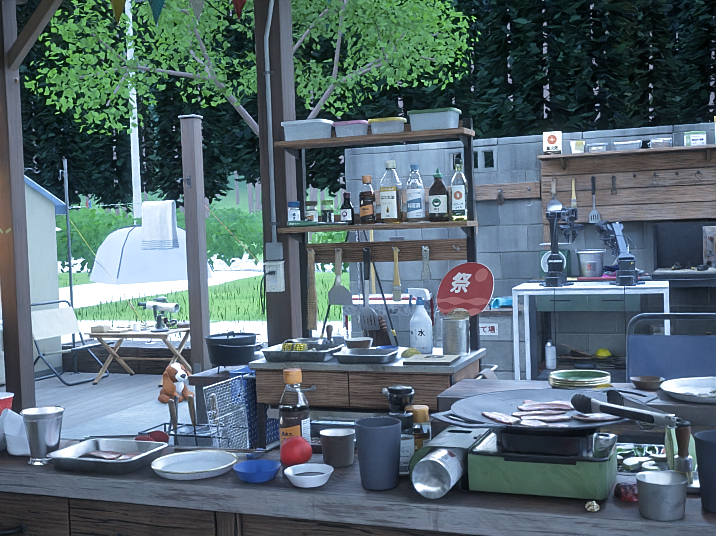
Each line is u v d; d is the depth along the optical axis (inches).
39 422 74.41
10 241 207.83
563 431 62.48
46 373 309.51
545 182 251.19
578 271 252.01
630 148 239.45
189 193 281.13
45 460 74.93
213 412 142.68
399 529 62.26
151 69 732.29
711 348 119.12
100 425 227.32
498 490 61.39
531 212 256.03
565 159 248.92
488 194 259.38
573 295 230.27
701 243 236.94
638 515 56.54
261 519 66.18
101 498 70.13
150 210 291.05
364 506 62.06
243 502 65.53
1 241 208.80
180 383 256.54
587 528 56.59
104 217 1199.86
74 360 313.33
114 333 282.97
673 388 96.57
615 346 249.30
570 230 252.29
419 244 135.97
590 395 67.58
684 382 97.91
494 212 259.90
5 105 206.54
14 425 78.08
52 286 313.54
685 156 237.57
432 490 60.72
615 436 64.57
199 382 181.01
